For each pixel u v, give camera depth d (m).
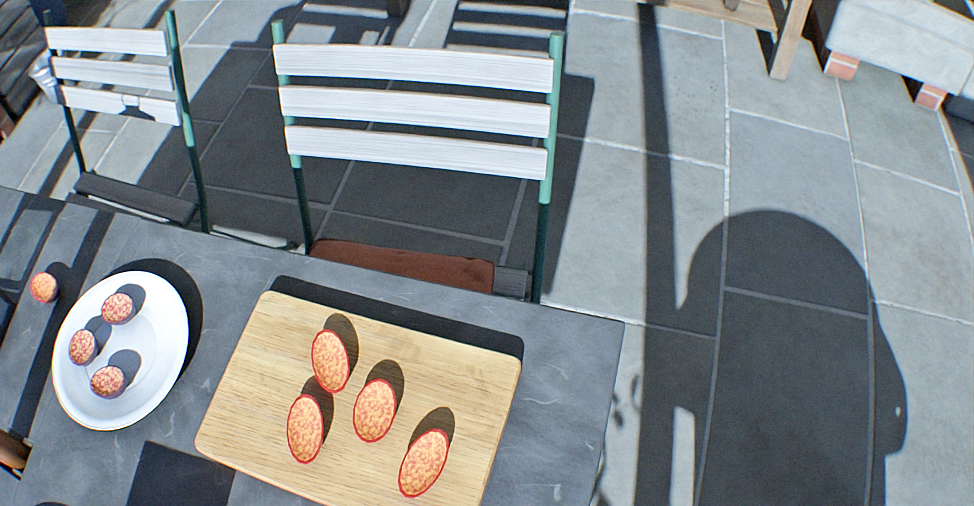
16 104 2.100
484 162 0.909
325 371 0.624
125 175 1.881
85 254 0.769
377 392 0.609
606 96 1.905
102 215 0.805
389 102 0.878
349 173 1.803
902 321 1.423
